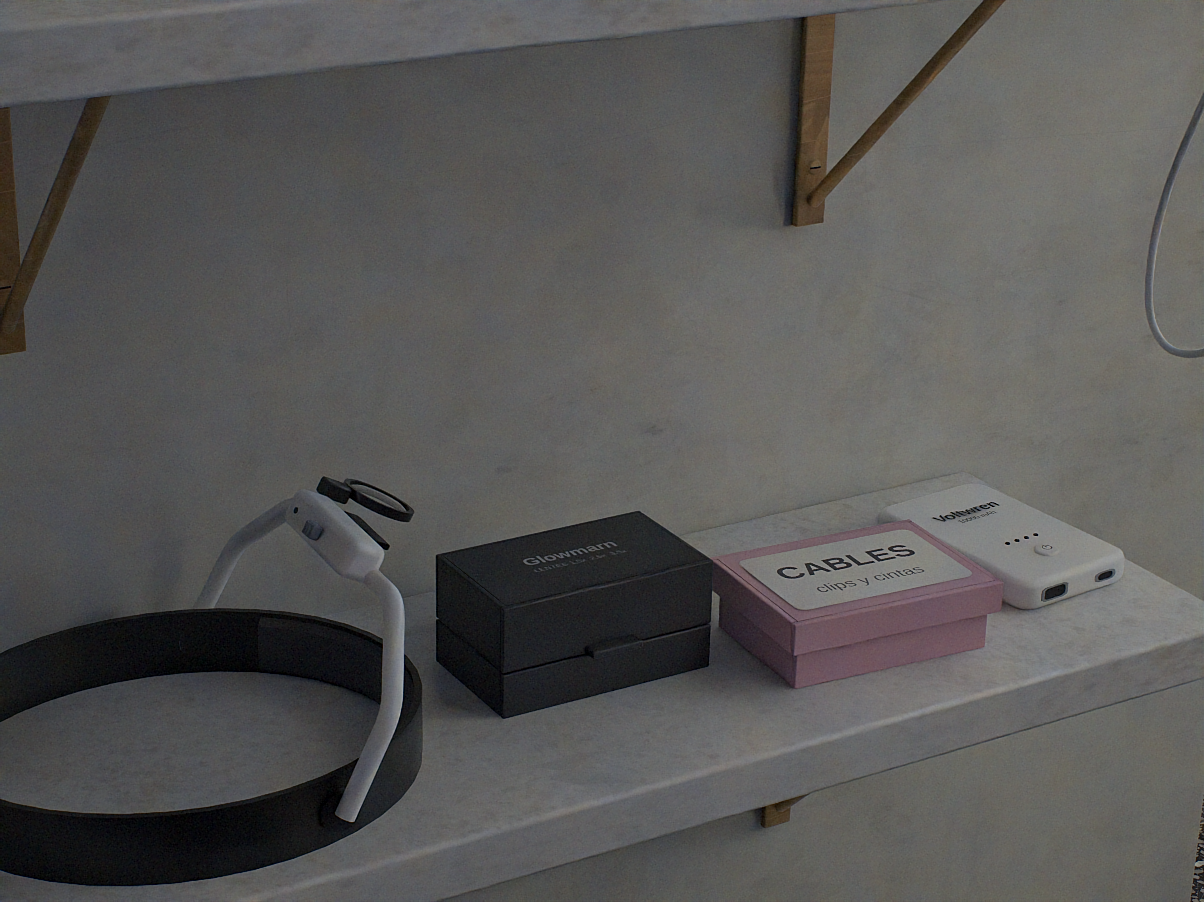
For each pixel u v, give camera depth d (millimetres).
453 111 1070
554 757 1003
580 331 1142
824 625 1051
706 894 1300
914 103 1196
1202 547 1406
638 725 1030
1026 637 1112
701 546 1195
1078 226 1277
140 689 1049
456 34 829
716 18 880
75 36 763
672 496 1201
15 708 1026
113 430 1039
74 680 1043
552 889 1245
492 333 1118
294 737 1014
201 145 1016
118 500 1051
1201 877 2070
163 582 1075
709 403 1193
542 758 1003
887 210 1210
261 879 915
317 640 1047
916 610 1071
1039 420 1308
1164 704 1434
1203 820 2156
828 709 1046
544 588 1032
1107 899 1466
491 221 1098
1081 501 1345
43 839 905
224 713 1032
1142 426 1349
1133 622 1128
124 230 1012
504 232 1103
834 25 1150
